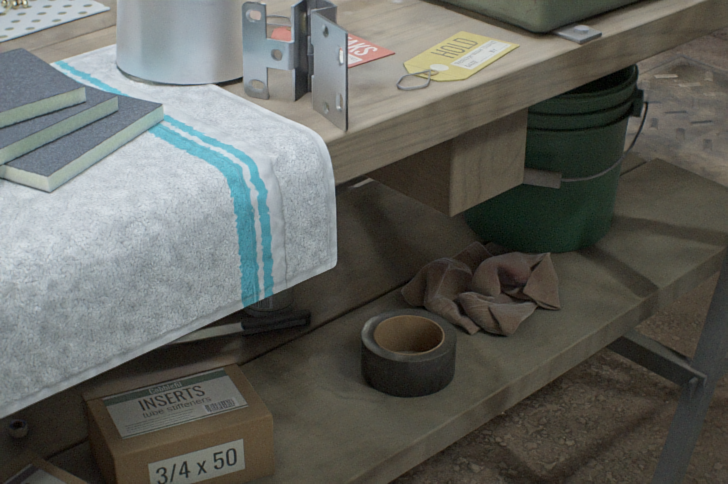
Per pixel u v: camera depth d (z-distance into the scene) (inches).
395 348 59.43
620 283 65.02
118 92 34.48
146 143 31.57
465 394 56.62
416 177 39.62
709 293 89.82
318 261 32.83
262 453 50.78
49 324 27.40
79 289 27.72
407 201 72.81
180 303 29.97
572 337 60.64
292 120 33.29
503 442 75.09
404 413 55.37
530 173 63.72
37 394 27.79
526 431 76.02
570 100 62.59
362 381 57.47
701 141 112.42
